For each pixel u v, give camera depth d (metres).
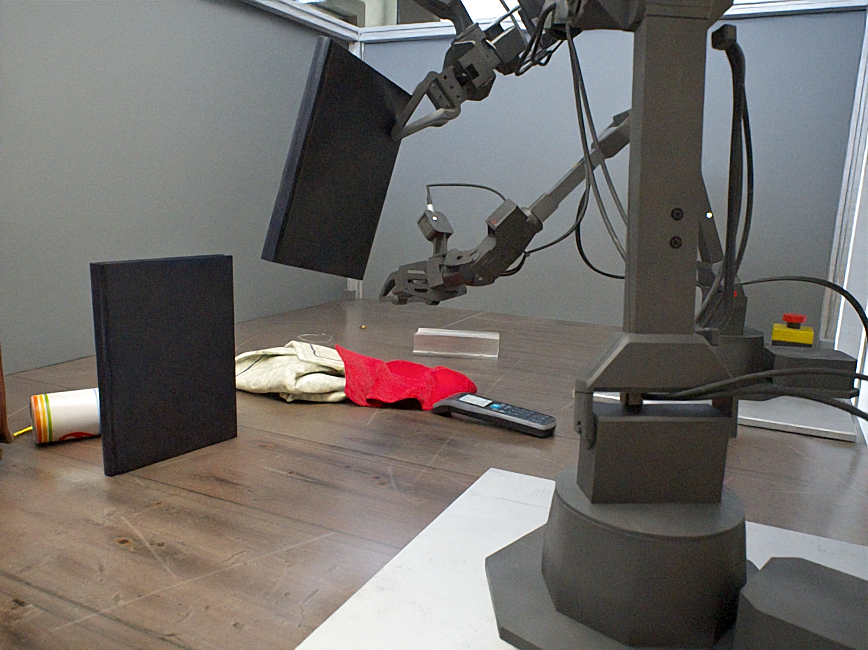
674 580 0.421
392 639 0.443
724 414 0.460
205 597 0.501
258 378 0.979
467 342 1.251
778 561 0.447
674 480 0.459
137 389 0.704
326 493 0.678
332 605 0.497
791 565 0.443
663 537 0.418
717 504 0.462
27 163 1.035
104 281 0.663
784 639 0.386
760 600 0.403
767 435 0.887
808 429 0.890
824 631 0.376
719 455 0.458
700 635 0.429
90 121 1.120
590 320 1.623
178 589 0.510
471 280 1.108
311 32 1.599
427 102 1.705
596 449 0.449
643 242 0.447
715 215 1.469
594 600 0.442
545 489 0.676
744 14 1.361
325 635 0.445
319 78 0.646
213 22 1.329
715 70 1.422
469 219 1.710
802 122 1.372
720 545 0.424
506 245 1.039
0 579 0.515
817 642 0.374
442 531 0.586
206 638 0.456
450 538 0.575
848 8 1.300
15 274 1.039
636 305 0.450
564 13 0.510
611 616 0.434
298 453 0.777
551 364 1.219
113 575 0.525
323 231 0.712
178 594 0.504
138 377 0.703
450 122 1.688
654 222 0.447
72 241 1.117
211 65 1.338
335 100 0.669
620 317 1.592
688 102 0.444
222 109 1.377
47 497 0.650
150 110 1.223
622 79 1.502
